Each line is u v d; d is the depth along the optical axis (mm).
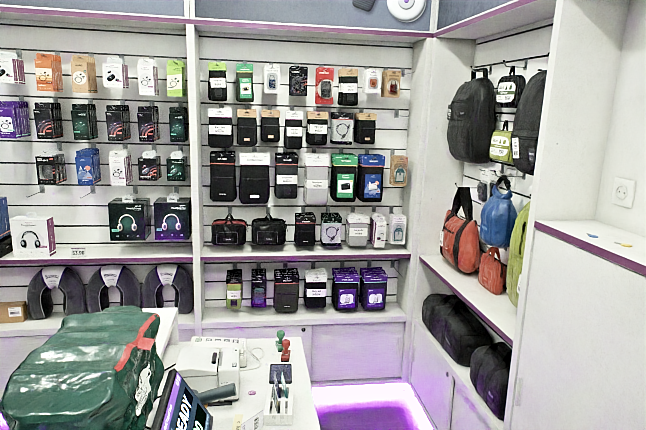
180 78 2469
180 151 2714
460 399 2324
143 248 2770
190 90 2464
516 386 1767
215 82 2504
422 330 2758
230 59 2669
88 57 2431
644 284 1216
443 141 2683
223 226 2676
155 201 2609
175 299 2817
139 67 2434
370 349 2964
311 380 2950
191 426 1143
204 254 2697
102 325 1187
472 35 2456
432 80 2600
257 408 1479
